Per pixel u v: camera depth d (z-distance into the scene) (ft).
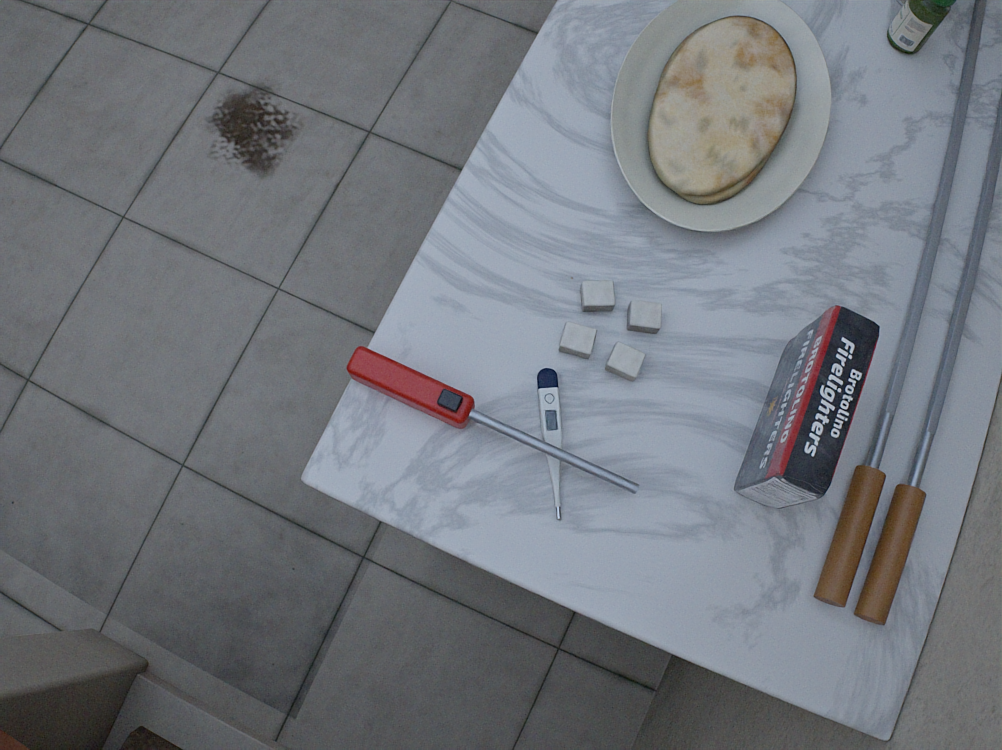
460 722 4.588
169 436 4.957
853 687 2.076
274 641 4.664
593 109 2.503
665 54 2.527
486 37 5.807
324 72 5.681
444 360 2.274
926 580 2.158
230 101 5.592
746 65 2.476
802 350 2.097
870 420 2.275
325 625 4.703
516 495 2.184
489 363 2.276
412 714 4.589
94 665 3.966
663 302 2.343
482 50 5.774
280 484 4.911
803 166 2.394
